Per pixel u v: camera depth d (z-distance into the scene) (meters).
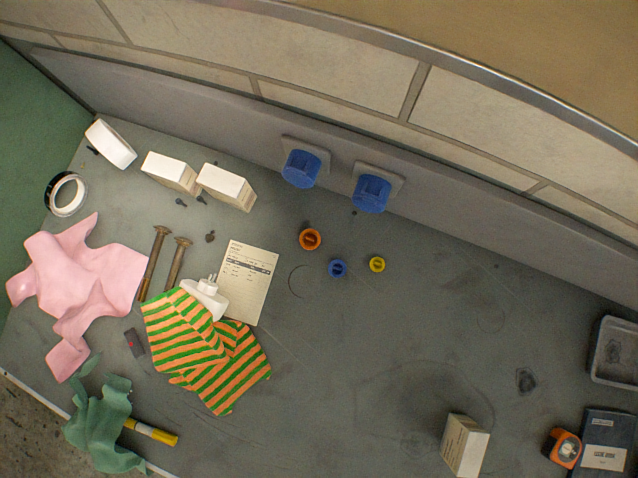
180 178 0.590
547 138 0.305
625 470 0.548
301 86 0.396
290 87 0.406
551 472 0.571
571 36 0.176
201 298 0.597
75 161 0.711
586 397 0.599
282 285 0.654
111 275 0.646
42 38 0.467
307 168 0.502
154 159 0.594
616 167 0.290
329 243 0.668
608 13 0.150
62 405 0.608
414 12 0.217
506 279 0.650
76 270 0.618
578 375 0.609
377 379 0.619
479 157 0.395
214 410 0.597
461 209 0.521
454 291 0.648
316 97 0.408
